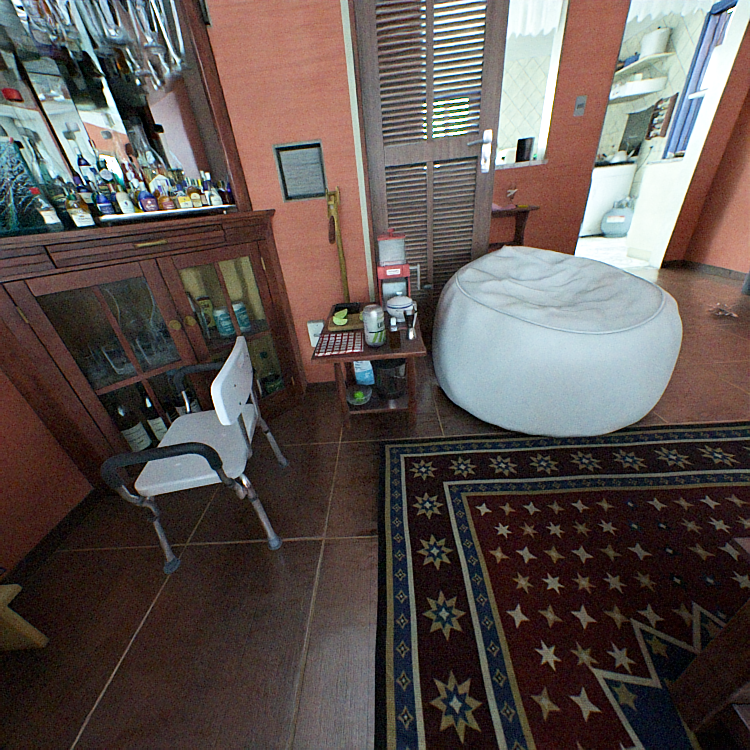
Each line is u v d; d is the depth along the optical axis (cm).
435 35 153.3
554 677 65.8
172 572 92.8
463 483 109.5
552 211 286.7
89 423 103.2
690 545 85.6
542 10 230.5
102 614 85.1
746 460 107.5
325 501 109.0
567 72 241.6
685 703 58.7
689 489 100.0
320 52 105.4
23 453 96.2
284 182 127.1
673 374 154.8
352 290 143.6
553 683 65.1
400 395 142.9
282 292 137.6
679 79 378.9
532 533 92.1
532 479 108.3
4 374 93.0
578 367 104.6
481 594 79.8
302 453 130.8
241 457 86.7
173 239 102.2
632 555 84.6
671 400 138.2
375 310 95.3
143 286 140.3
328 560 91.3
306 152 120.0
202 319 121.9
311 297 145.6
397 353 96.7
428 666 68.9
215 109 105.7
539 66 476.0
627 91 399.2
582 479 106.5
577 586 79.5
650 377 106.3
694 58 359.8
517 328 109.5
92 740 65.0
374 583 84.8
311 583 86.3
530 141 263.6
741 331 185.4
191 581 90.0
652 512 94.5
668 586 77.9
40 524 99.5
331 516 103.7
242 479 86.4
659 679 64.4
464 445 124.7
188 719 66.0
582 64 239.4
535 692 64.2
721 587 76.9
